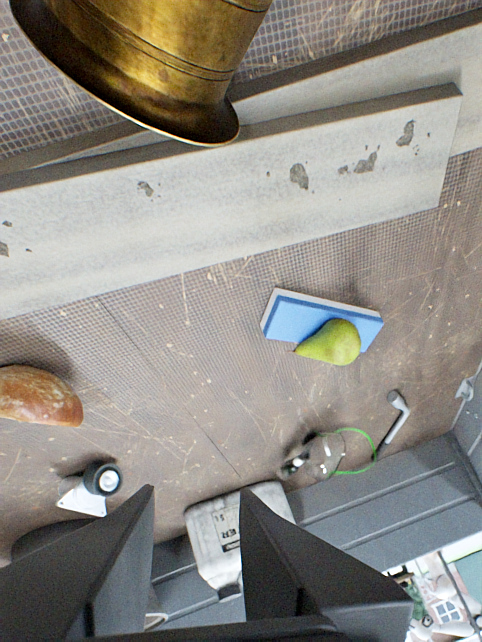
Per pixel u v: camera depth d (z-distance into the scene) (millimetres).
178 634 56
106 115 295
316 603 69
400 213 415
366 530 1089
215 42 205
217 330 513
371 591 76
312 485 1134
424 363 780
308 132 318
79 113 288
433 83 339
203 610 1028
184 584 1050
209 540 914
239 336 536
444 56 325
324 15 292
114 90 212
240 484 952
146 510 105
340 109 324
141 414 600
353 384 750
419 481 1133
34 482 647
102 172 291
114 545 79
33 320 410
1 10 237
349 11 295
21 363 448
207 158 307
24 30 200
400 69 321
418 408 953
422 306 625
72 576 66
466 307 671
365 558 1064
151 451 694
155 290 432
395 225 475
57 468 637
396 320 631
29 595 59
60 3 191
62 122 289
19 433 540
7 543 784
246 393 651
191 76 215
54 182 285
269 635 60
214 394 623
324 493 1126
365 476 1140
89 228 319
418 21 315
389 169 369
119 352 485
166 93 219
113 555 76
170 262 368
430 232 503
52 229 310
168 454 722
